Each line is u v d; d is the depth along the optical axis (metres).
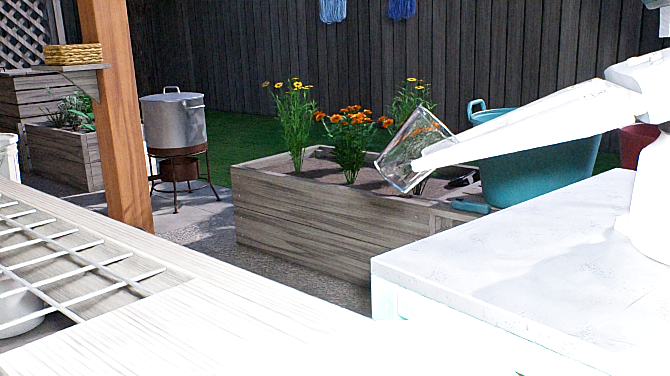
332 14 2.027
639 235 0.529
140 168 2.542
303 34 6.607
